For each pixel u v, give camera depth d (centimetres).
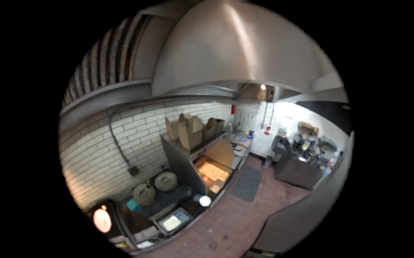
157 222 38.6
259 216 82.9
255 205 109.9
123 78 24.5
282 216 40.7
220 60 14.7
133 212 37.5
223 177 108.1
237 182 173.8
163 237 24.0
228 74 15.6
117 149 50.8
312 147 101.0
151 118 74.4
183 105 100.9
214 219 94.6
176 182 64.2
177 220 43.5
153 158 89.4
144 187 52.2
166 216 48.5
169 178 66.6
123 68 19.2
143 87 42.6
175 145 68.8
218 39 11.0
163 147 95.0
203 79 20.3
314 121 88.6
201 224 84.6
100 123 31.7
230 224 81.3
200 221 90.6
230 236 56.3
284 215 38.9
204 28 9.7
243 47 9.6
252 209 102.9
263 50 7.6
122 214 27.0
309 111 94.2
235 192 148.8
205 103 132.0
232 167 116.9
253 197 129.0
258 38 6.0
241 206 115.1
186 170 73.1
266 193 129.9
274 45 5.1
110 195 36.3
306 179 86.5
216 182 88.6
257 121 213.4
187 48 17.5
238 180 179.1
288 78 7.8
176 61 23.1
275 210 81.2
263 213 86.2
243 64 12.3
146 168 83.4
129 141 60.9
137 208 40.7
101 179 31.2
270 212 82.0
